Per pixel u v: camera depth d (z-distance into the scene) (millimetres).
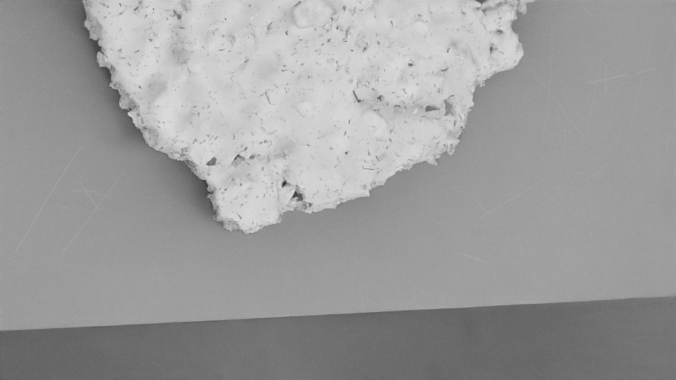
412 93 244
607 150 265
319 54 239
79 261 243
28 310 241
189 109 236
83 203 242
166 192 246
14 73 239
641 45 265
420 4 243
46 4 239
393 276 256
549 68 261
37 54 239
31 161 240
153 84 234
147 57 233
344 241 254
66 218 242
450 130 248
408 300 257
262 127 238
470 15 246
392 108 244
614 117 265
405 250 256
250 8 237
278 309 251
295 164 240
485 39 247
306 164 241
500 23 247
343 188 243
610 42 264
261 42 237
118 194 244
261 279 250
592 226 265
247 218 239
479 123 258
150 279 246
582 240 264
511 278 261
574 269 264
